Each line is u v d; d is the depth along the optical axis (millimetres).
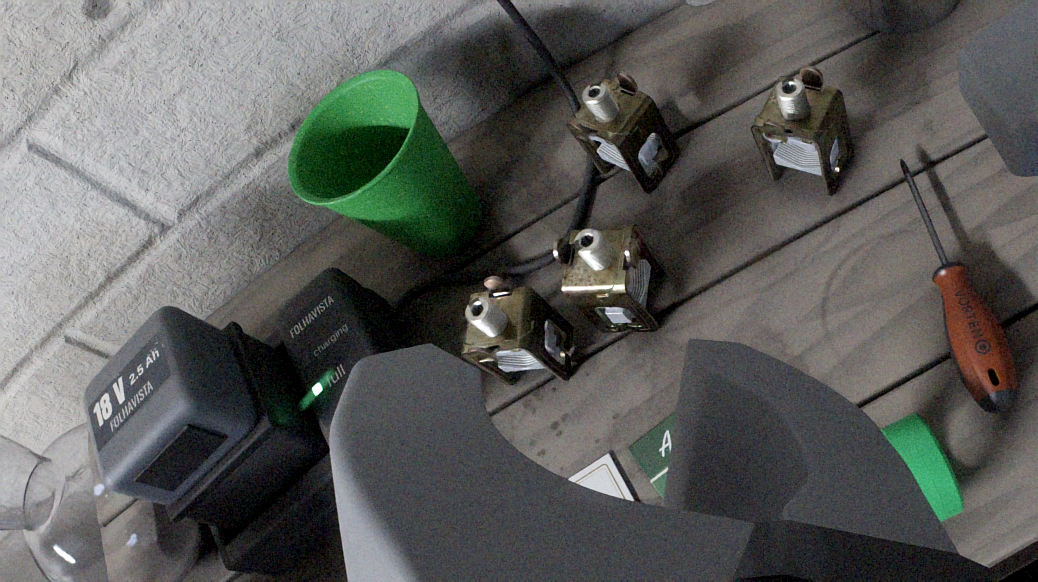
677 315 437
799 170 440
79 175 384
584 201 463
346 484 106
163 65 359
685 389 181
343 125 422
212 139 418
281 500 415
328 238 517
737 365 161
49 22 299
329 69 421
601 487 422
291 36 388
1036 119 224
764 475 146
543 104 496
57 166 370
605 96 395
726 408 154
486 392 455
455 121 504
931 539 113
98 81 344
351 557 114
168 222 451
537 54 485
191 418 339
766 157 415
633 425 428
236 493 398
